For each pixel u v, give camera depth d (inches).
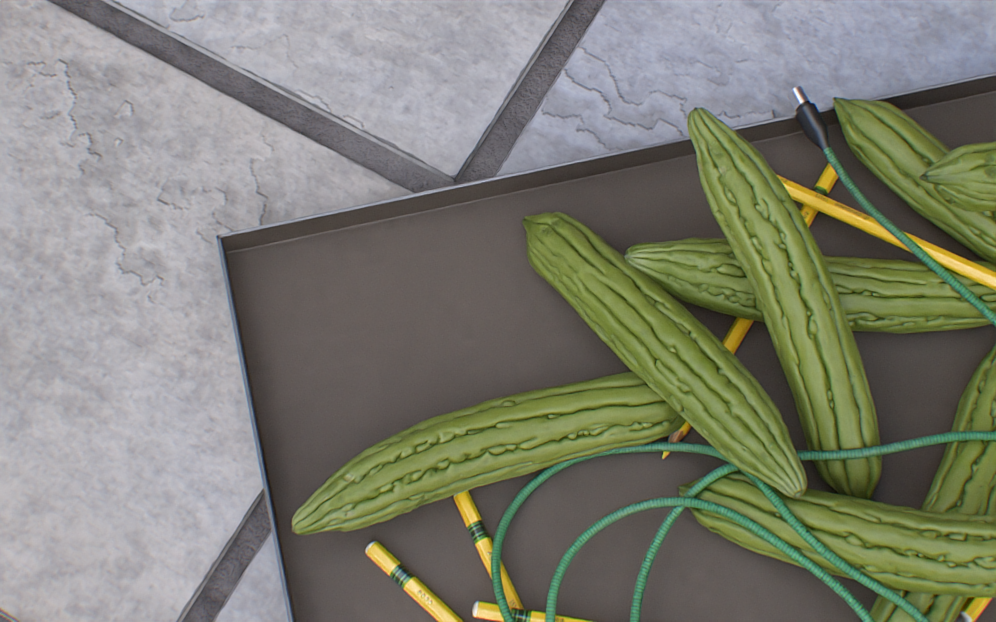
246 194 39.22
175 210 39.08
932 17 40.76
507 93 40.08
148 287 38.42
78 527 36.50
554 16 40.78
